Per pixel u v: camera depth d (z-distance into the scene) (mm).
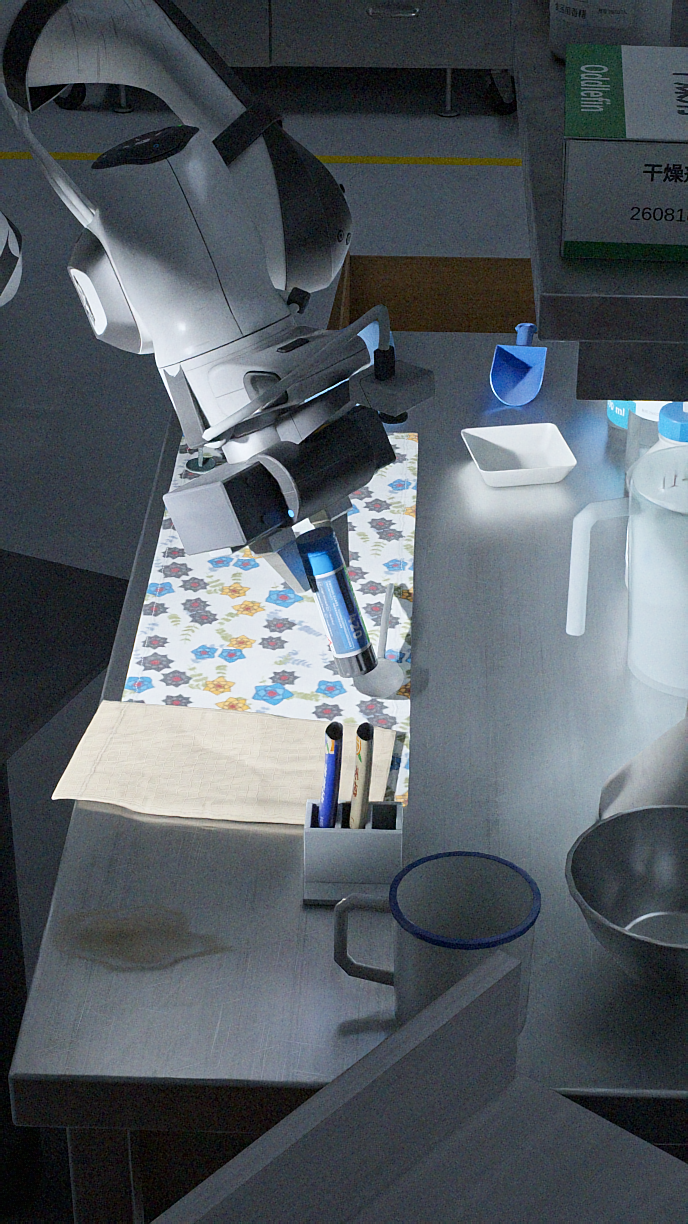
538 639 1701
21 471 3769
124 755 1556
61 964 1369
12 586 2090
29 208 4858
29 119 5387
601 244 1063
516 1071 1212
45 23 1462
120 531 3586
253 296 1349
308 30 5269
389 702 1623
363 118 5391
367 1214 1121
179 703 1622
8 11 1467
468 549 1822
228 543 1351
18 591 2082
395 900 1285
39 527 3598
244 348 1342
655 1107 1274
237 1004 1337
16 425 3923
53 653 1987
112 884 1438
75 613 2047
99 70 1514
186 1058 1296
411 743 1579
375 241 4686
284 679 1650
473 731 1592
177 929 1399
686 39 1386
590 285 1039
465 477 1933
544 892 1431
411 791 1528
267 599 1751
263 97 5533
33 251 4638
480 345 2176
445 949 1259
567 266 1059
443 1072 1142
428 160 5127
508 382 2095
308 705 1620
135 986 1351
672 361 1060
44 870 2815
